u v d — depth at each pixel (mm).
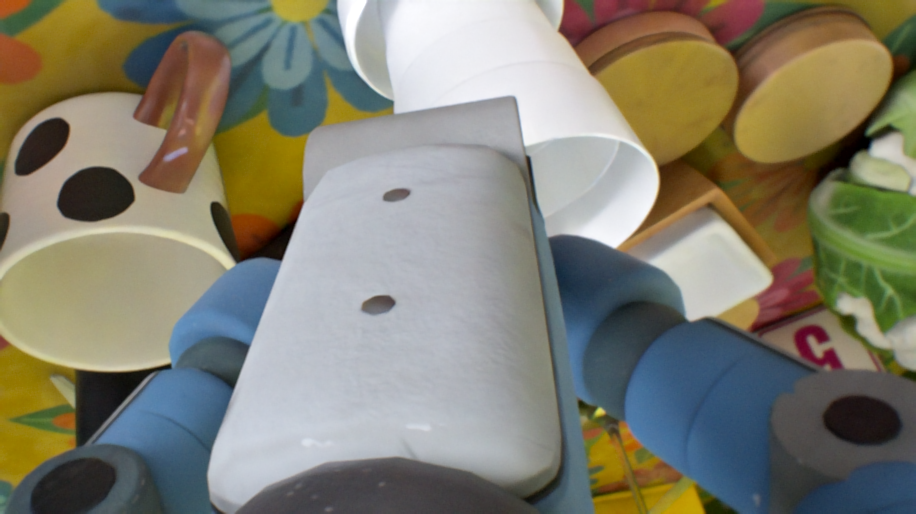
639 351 121
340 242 64
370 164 76
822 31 330
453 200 66
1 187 312
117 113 305
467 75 238
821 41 328
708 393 107
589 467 738
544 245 72
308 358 51
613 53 320
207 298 156
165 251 362
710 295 432
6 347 439
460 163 72
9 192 297
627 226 254
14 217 284
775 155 378
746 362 107
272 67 321
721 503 1255
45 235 269
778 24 339
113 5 287
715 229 368
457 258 58
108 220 269
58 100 316
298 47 315
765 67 339
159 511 118
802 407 97
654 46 312
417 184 70
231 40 307
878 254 360
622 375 121
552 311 62
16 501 116
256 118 340
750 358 108
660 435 113
